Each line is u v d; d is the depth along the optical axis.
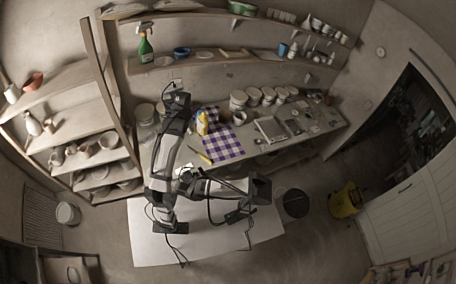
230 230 0.849
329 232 1.658
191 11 0.614
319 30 0.888
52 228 1.154
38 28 0.369
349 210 1.533
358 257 1.403
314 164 2.270
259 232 0.853
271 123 1.298
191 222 0.853
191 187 0.669
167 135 0.504
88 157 0.995
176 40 0.854
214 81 1.232
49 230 1.088
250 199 0.525
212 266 1.396
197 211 0.894
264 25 0.927
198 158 1.069
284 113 1.447
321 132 1.379
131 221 0.804
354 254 1.440
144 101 1.137
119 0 0.522
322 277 1.304
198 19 0.783
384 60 0.977
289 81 1.522
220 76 1.210
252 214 0.914
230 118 1.312
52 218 1.224
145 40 0.681
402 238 0.887
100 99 0.933
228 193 0.596
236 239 0.822
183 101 0.523
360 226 1.634
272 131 1.247
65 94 0.778
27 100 0.456
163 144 0.498
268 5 0.794
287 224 1.717
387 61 0.944
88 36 0.413
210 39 0.923
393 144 3.108
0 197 0.544
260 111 1.411
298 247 1.552
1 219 0.475
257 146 1.182
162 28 0.758
